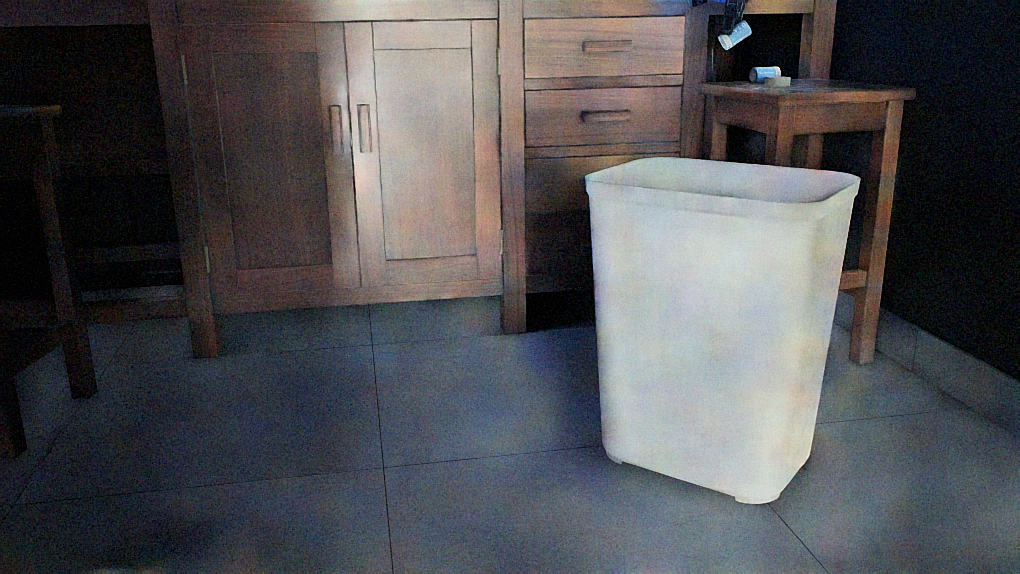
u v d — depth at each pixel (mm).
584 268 2112
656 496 1407
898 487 1422
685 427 1399
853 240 2078
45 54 2282
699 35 1994
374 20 1867
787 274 1236
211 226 1927
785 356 1284
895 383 1816
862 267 1867
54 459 1556
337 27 1853
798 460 1432
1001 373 1611
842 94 1689
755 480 1359
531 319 2230
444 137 1968
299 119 1901
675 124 2048
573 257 2099
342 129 1897
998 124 1588
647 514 1357
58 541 1311
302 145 1918
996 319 1626
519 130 1984
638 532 1310
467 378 1875
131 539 1313
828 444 1566
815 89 1734
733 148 2696
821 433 1607
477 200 2017
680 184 1582
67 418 1716
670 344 1371
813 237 1228
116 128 2365
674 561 1240
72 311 1745
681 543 1282
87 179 2463
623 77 1993
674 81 2017
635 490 1426
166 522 1356
